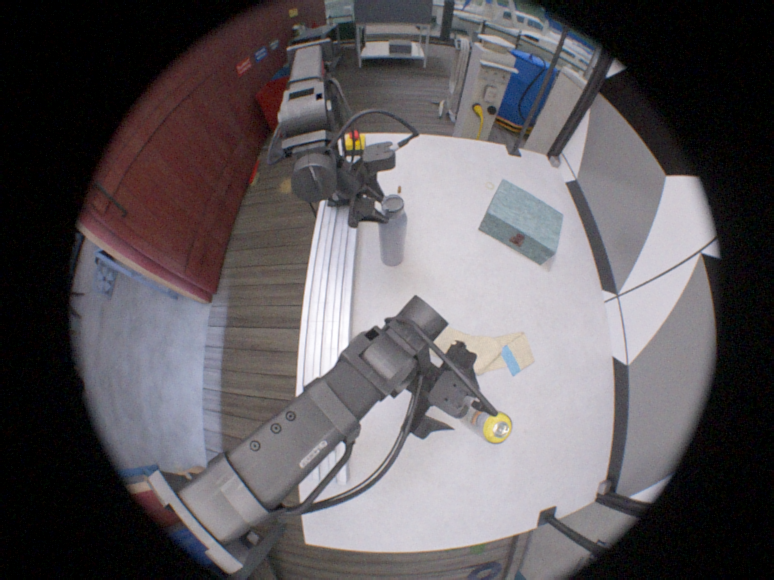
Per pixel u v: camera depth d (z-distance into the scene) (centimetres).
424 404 34.4
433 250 65.1
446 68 256.2
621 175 46.5
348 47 298.3
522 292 62.0
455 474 47.7
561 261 65.6
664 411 29.9
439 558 91.6
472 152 79.0
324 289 56.9
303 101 22.9
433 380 31.6
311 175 26.8
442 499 45.6
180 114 71.0
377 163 31.6
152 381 118.2
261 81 148.5
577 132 61.4
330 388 18.5
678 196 25.4
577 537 24.9
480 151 79.5
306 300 56.0
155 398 114.4
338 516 43.5
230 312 137.3
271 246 152.0
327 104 24.6
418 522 43.5
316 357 52.0
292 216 159.6
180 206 96.6
